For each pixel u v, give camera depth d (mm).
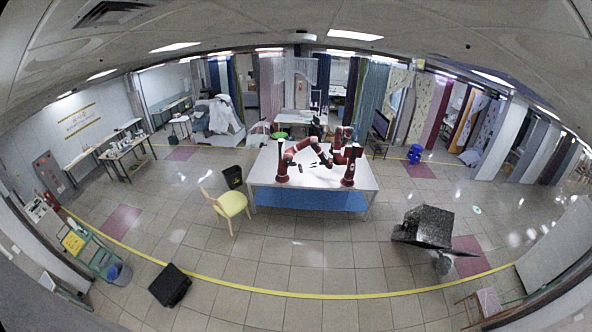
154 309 1402
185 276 1719
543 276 886
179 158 4234
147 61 2227
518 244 1913
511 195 3153
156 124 5939
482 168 3488
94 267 1397
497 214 2674
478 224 2541
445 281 1797
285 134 4134
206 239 2416
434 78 3672
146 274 1755
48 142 1829
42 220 1041
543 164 2957
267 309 1691
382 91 4239
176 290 1557
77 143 2834
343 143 2510
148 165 3927
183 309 1516
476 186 3540
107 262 1583
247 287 1897
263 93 4608
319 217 2894
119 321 1084
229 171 3359
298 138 5236
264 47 3828
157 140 5165
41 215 1056
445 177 3856
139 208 2721
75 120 2650
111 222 2309
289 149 2399
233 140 4516
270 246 2422
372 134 4513
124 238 2123
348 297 1821
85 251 1651
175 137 4745
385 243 2452
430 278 1886
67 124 2391
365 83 4208
